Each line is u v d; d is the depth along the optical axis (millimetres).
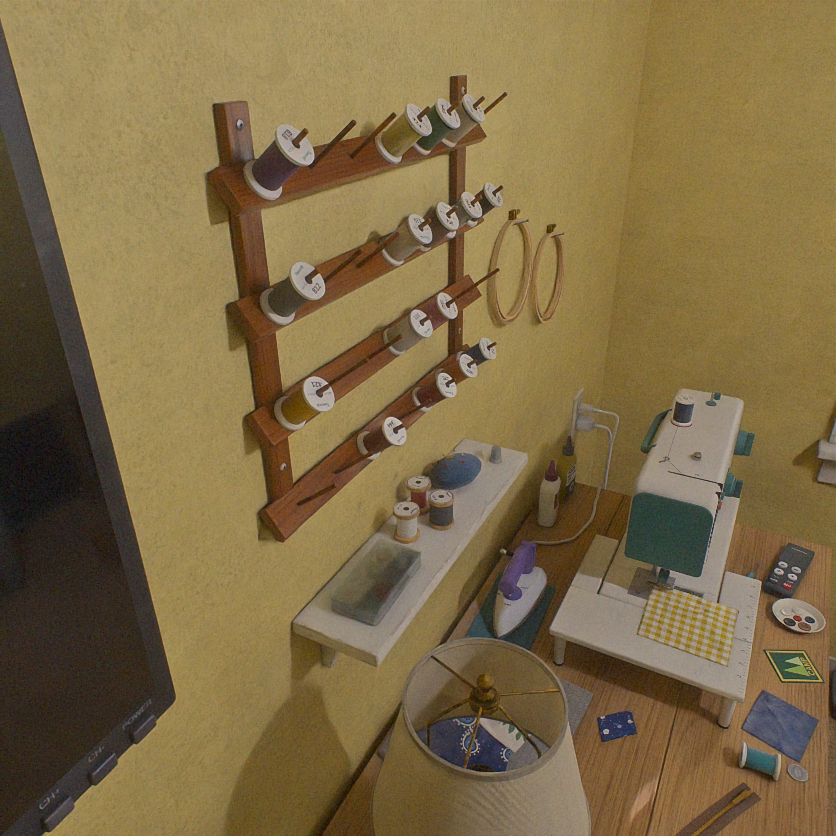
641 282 1759
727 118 1526
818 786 924
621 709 1029
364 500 824
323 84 598
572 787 613
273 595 695
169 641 574
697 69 1514
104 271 446
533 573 1221
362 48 636
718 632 1052
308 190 562
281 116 560
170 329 504
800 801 906
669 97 1561
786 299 1621
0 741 247
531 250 1128
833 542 1811
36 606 247
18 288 217
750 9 1430
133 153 447
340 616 738
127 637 289
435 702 740
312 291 541
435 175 810
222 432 577
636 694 1052
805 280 1587
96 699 282
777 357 1684
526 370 1280
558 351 1448
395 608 747
